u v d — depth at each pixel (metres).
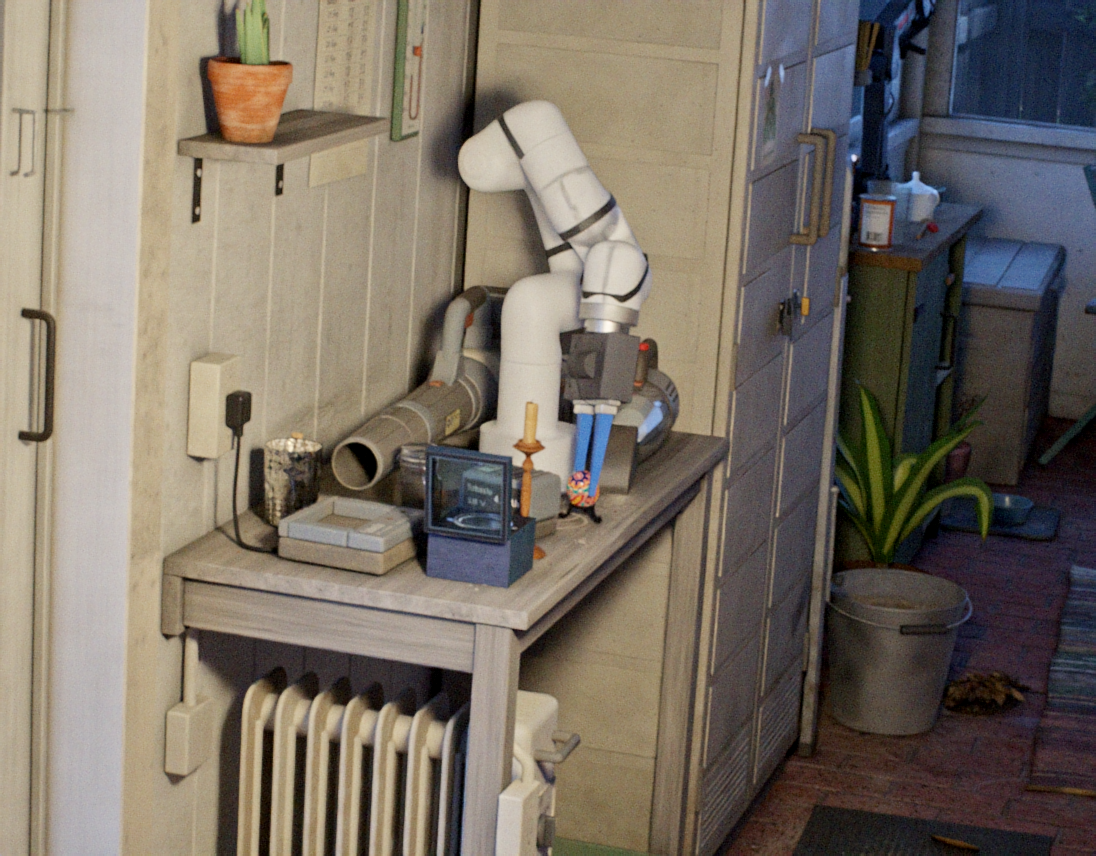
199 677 3.608
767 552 4.725
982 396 7.461
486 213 4.344
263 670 3.820
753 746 4.821
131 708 3.349
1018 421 7.451
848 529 6.144
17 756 3.333
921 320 6.126
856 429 6.096
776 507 4.750
